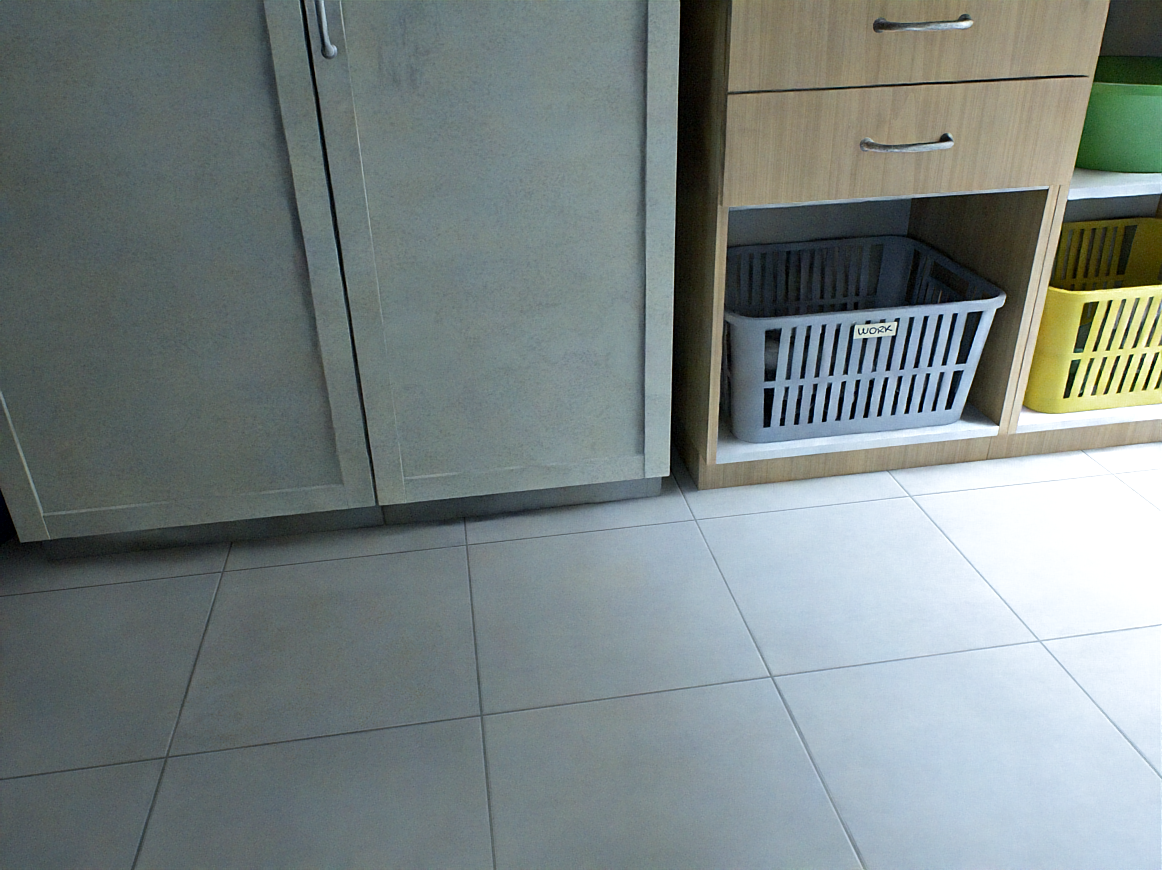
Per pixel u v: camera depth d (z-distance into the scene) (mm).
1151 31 1864
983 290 1666
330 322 1396
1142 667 1288
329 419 1477
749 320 1532
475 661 1332
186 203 1295
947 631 1364
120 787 1147
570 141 1338
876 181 1435
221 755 1189
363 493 1538
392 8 1224
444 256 1386
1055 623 1374
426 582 1499
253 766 1172
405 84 1268
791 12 1301
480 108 1298
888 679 1280
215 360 1404
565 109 1316
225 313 1373
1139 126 1537
